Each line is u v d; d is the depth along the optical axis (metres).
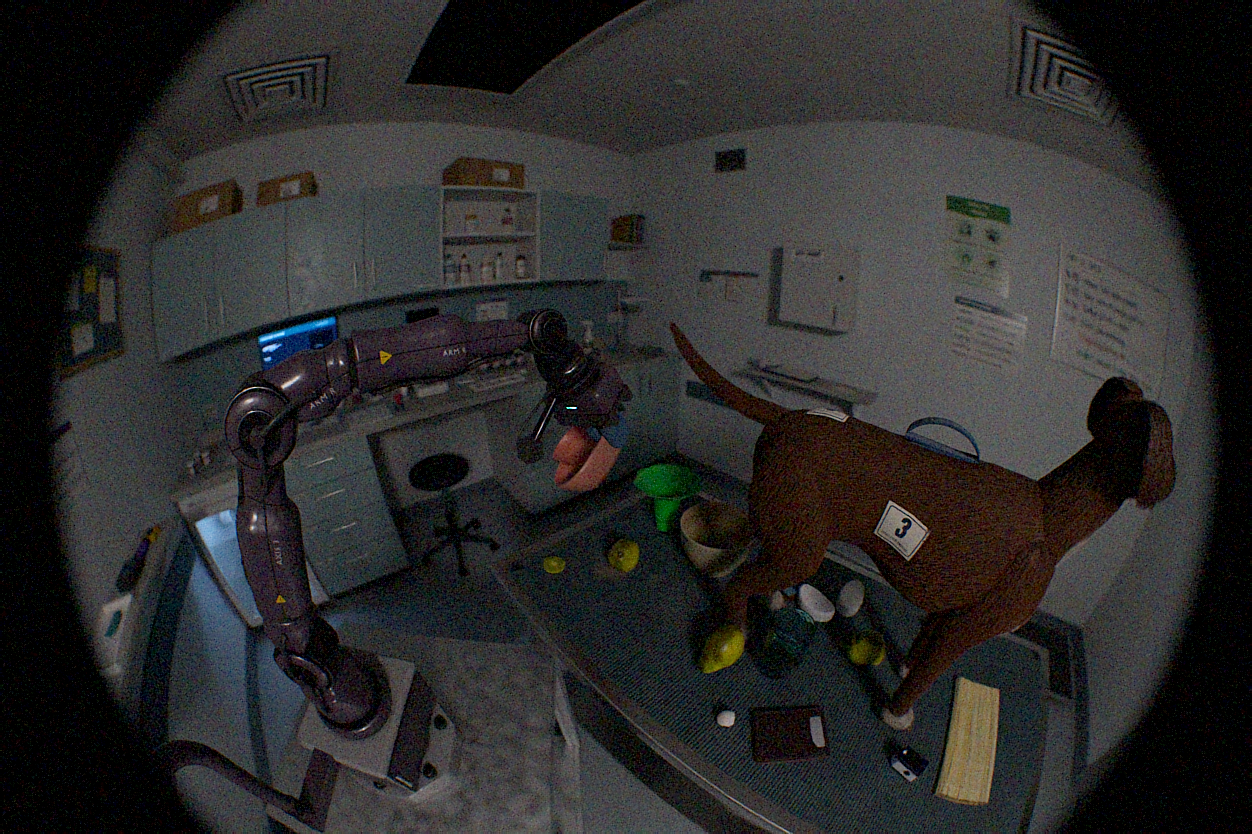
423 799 0.298
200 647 0.453
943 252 1.191
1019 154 0.636
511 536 2.063
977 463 0.284
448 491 2.267
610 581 0.697
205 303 0.690
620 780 0.838
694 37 0.818
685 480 0.853
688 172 2.101
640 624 0.597
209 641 0.531
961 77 0.480
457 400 1.578
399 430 1.889
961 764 0.219
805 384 1.752
